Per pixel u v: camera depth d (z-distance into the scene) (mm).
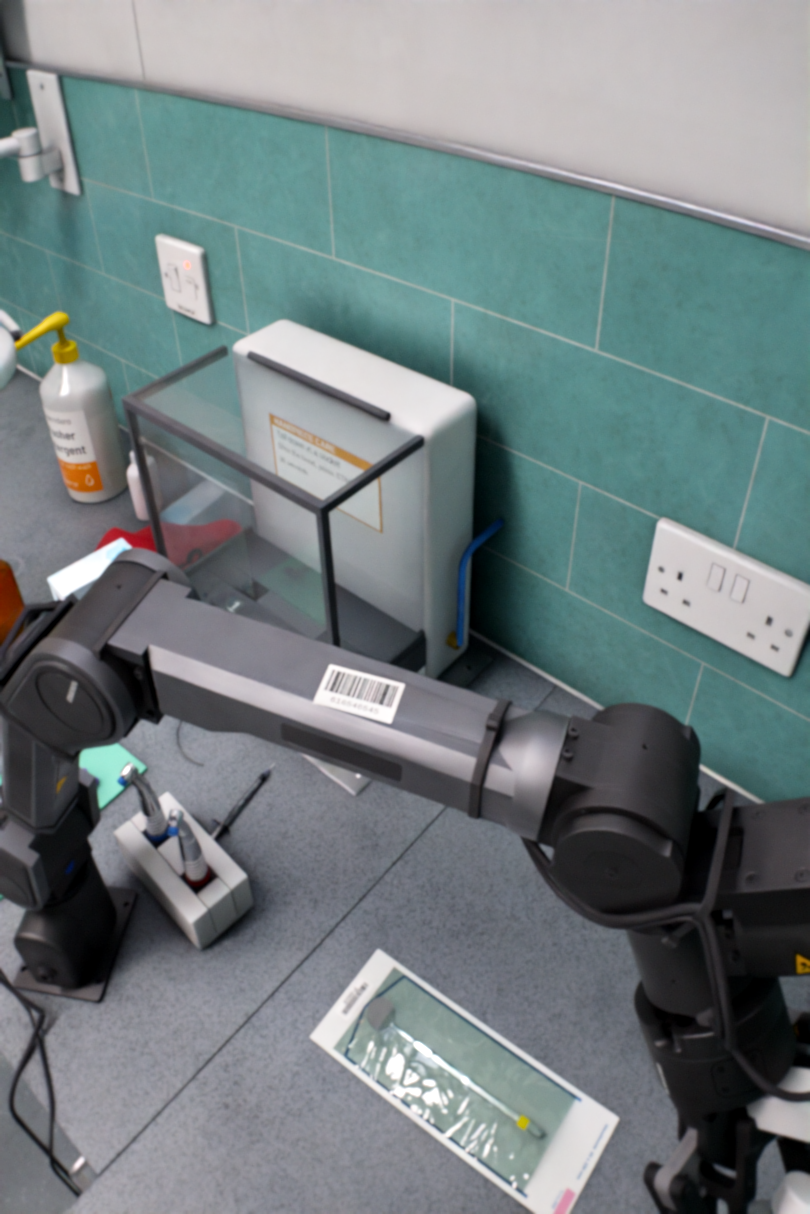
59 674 422
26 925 665
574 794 377
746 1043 402
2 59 1051
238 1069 664
